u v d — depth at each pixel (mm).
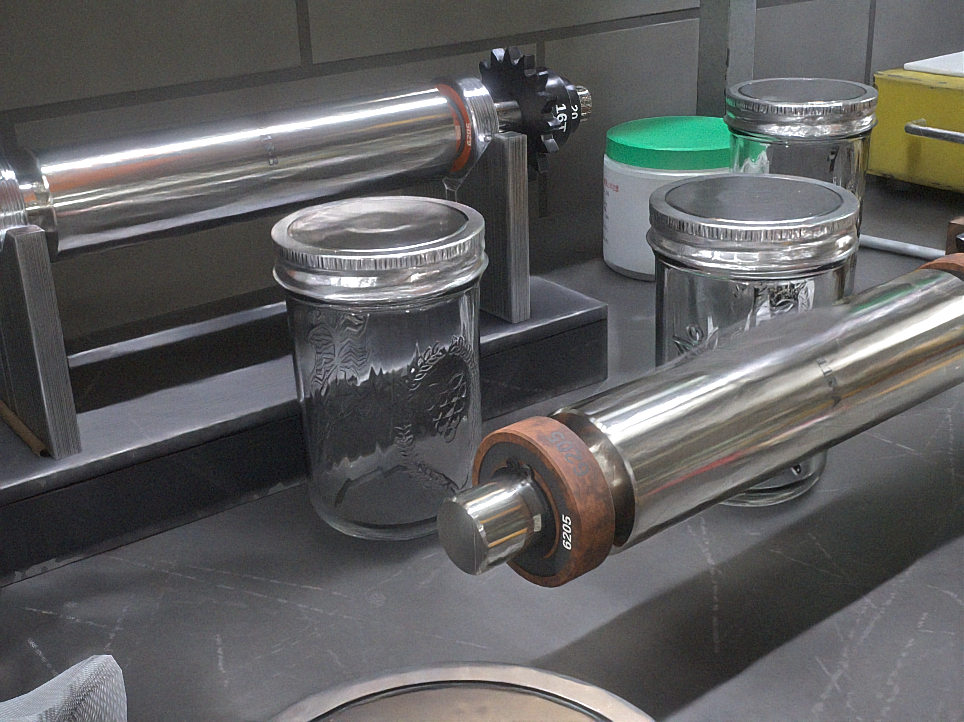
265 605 511
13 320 534
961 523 552
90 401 593
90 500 541
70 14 766
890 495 577
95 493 542
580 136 1043
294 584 525
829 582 513
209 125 580
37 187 540
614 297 831
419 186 708
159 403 588
